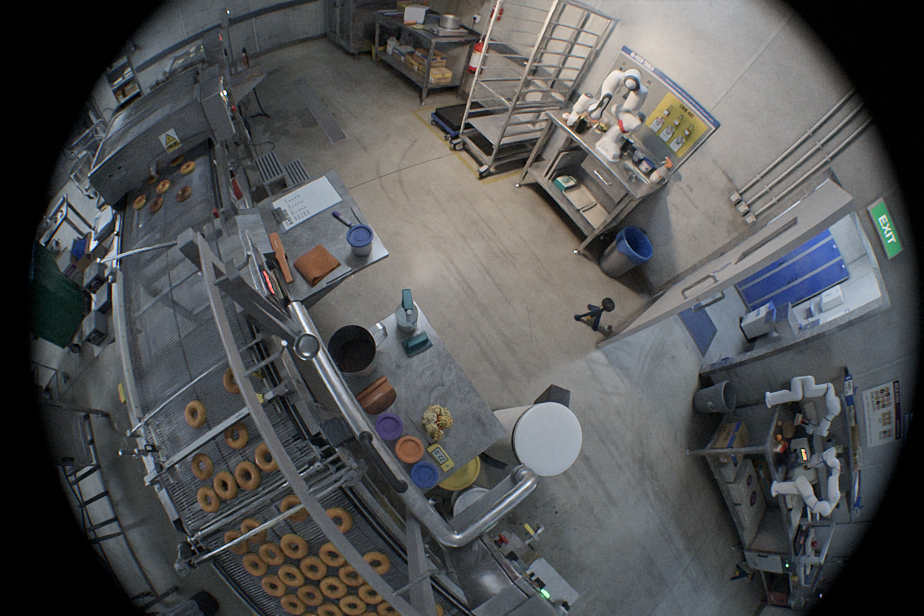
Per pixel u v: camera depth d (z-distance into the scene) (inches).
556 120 72.99
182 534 38.19
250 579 21.86
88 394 37.01
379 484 61.08
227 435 24.26
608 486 73.34
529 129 99.92
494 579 16.88
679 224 78.47
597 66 66.80
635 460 78.15
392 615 23.44
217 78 29.71
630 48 54.45
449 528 24.96
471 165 103.95
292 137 90.74
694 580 64.68
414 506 22.63
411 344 38.53
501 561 18.90
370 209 86.53
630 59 56.80
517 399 76.76
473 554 22.10
